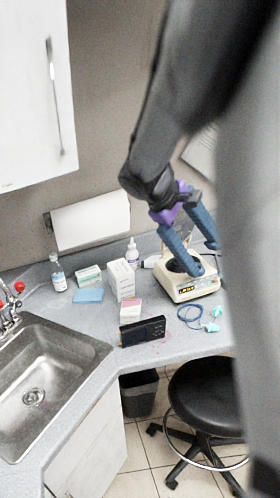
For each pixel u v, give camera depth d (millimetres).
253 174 207
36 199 1056
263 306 204
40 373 1193
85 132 948
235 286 231
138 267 1208
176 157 1026
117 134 962
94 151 979
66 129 684
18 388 1164
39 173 730
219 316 923
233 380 1087
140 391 1492
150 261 1157
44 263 1222
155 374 1510
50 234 1154
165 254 1044
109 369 882
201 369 1148
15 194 1039
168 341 903
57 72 642
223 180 236
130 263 1171
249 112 215
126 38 875
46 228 1129
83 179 1027
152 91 424
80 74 887
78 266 1248
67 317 1100
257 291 207
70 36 860
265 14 212
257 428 232
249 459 252
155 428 1589
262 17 212
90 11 851
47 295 1230
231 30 215
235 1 216
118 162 1007
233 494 1363
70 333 1030
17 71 638
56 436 770
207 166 1044
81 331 1028
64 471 899
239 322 233
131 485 1506
